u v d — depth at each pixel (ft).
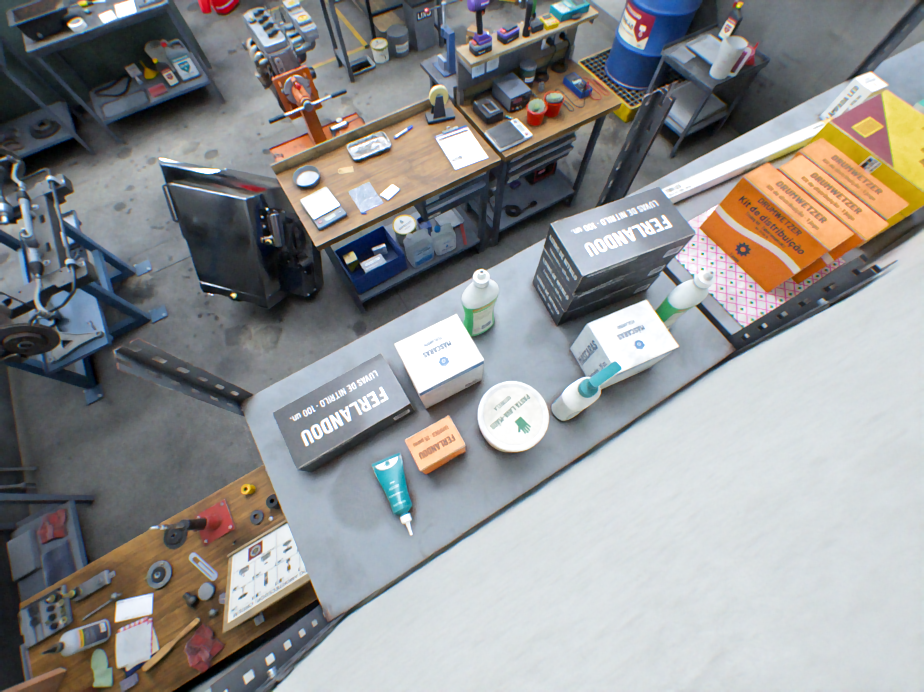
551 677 0.394
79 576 5.337
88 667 4.939
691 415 1.435
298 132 11.380
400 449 2.448
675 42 9.390
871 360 0.716
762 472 0.552
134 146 11.320
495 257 9.608
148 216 10.312
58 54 10.259
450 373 2.198
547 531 1.076
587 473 1.699
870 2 7.562
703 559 0.430
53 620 5.132
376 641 1.071
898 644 0.211
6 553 6.807
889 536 0.290
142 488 7.711
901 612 0.228
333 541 2.258
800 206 2.435
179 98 12.075
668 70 10.958
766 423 0.761
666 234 2.215
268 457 2.444
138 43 11.092
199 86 11.264
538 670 0.422
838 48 8.324
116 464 7.895
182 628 5.092
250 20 7.736
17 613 6.481
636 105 10.873
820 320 1.671
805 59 8.914
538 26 6.569
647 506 0.736
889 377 0.584
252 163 10.952
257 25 7.744
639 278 2.545
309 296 9.291
